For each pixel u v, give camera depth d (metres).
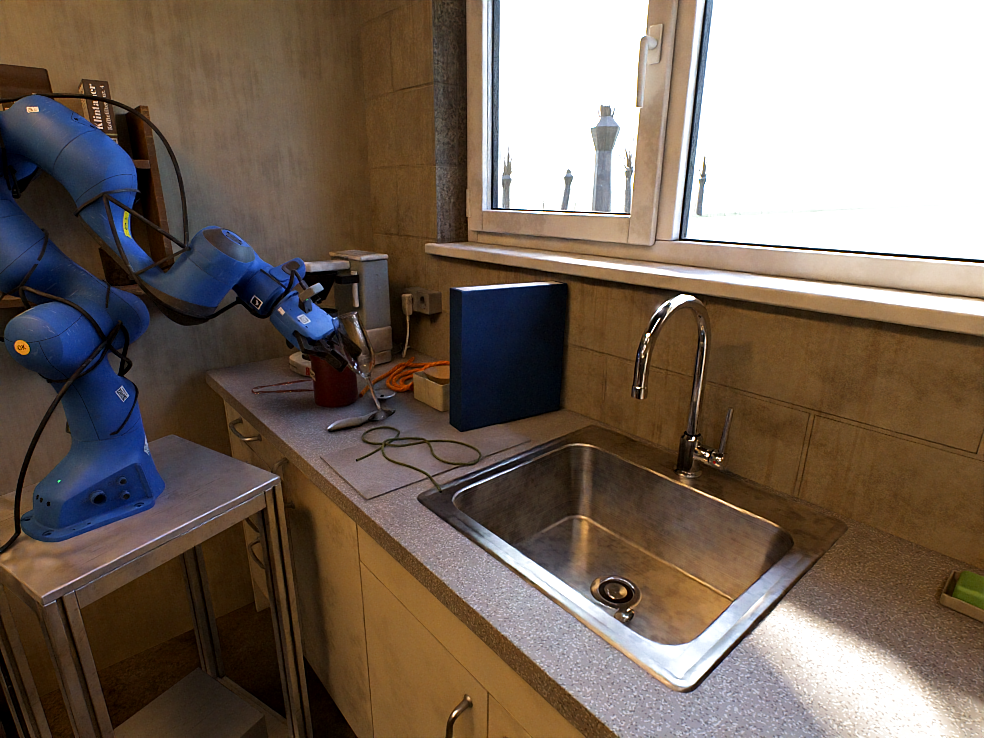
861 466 0.897
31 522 0.957
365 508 0.945
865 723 0.566
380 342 1.699
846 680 0.616
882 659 0.644
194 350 1.669
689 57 1.093
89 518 0.965
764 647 0.660
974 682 0.614
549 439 1.212
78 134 0.871
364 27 1.741
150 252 1.534
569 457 1.189
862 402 0.877
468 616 0.733
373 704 1.209
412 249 1.782
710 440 1.097
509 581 0.770
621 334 1.212
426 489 1.006
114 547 0.906
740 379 1.024
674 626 0.917
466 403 1.217
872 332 0.848
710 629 0.684
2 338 0.896
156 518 0.986
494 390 1.249
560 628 0.687
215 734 1.249
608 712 0.576
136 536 0.935
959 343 0.770
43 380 1.448
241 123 1.604
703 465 1.100
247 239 1.691
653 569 1.055
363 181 1.889
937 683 0.613
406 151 1.699
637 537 1.120
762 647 0.660
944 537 0.829
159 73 1.451
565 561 1.077
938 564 0.809
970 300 0.818
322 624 1.383
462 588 0.756
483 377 1.223
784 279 1.008
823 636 0.677
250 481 1.113
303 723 1.333
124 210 0.934
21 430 1.443
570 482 1.204
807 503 0.967
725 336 1.030
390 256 1.896
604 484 1.168
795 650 0.656
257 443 1.514
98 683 0.886
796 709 0.581
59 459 1.513
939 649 0.658
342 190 1.849
